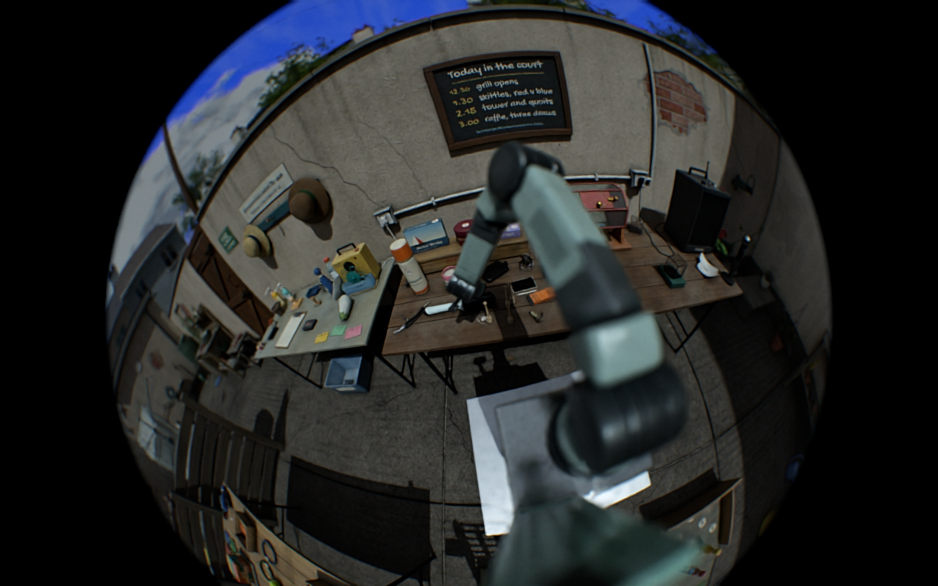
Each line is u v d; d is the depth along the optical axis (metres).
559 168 0.266
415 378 1.617
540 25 0.284
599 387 0.181
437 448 1.251
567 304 0.224
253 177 0.736
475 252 0.446
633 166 0.821
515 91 0.611
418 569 0.590
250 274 1.359
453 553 0.786
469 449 1.208
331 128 0.682
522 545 0.116
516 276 0.961
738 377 0.779
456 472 1.130
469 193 1.043
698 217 0.604
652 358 0.166
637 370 0.170
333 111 0.608
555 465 0.288
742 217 0.733
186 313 1.699
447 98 0.648
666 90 0.352
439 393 1.496
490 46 0.425
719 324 1.095
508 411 0.368
